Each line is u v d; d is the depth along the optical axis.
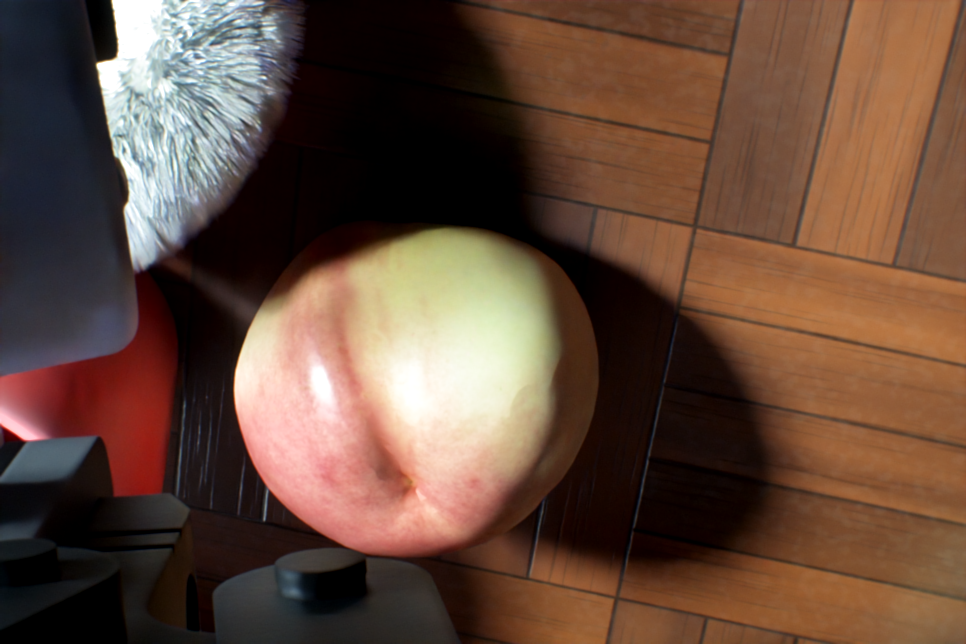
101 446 0.205
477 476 0.651
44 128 0.230
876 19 0.646
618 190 0.685
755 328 0.700
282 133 0.692
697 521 0.738
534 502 0.670
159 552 0.186
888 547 0.732
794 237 0.683
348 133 0.689
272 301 0.666
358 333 0.647
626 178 0.682
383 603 0.153
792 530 0.734
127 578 0.181
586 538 0.748
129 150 0.605
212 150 0.608
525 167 0.685
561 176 0.685
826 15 0.648
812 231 0.681
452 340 0.645
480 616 0.770
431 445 0.647
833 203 0.676
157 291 0.719
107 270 0.242
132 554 0.186
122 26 0.607
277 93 0.626
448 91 0.677
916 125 0.660
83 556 0.167
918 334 0.693
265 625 0.150
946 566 0.732
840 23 0.648
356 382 0.644
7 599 0.159
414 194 0.696
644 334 0.707
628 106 0.671
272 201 0.704
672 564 0.747
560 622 0.766
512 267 0.661
